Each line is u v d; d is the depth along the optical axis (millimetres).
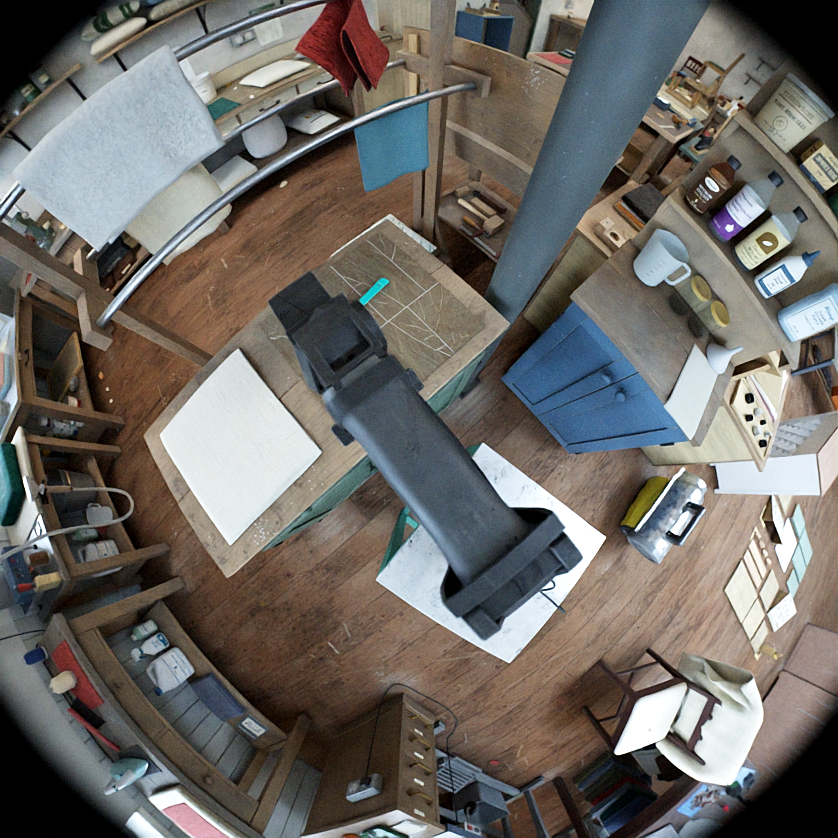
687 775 517
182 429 598
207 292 1667
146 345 1601
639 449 1504
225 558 556
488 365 1582
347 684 1251
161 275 1709
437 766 1114
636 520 1309
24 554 591
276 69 1031
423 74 627
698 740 570
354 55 402
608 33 118
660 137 1138
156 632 1060
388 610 1347
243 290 1665
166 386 1548
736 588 1281
